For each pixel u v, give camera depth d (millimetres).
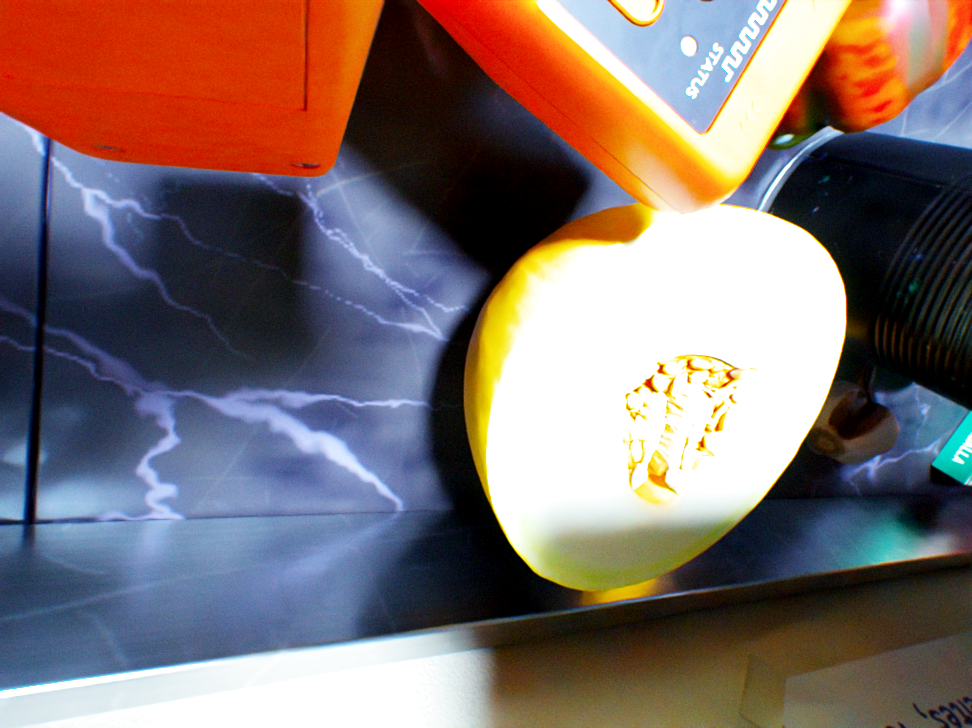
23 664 168
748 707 262
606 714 237
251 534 240
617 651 270
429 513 289
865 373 384
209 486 236
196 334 207
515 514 191
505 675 239
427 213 222
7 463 200
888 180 247
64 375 195
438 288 238
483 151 220
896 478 507
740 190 283
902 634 357
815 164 275
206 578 214
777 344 209
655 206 136
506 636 247
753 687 274
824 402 355
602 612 270
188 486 232
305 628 208
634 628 287
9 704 162
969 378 222
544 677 244
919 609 390
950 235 221
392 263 225
